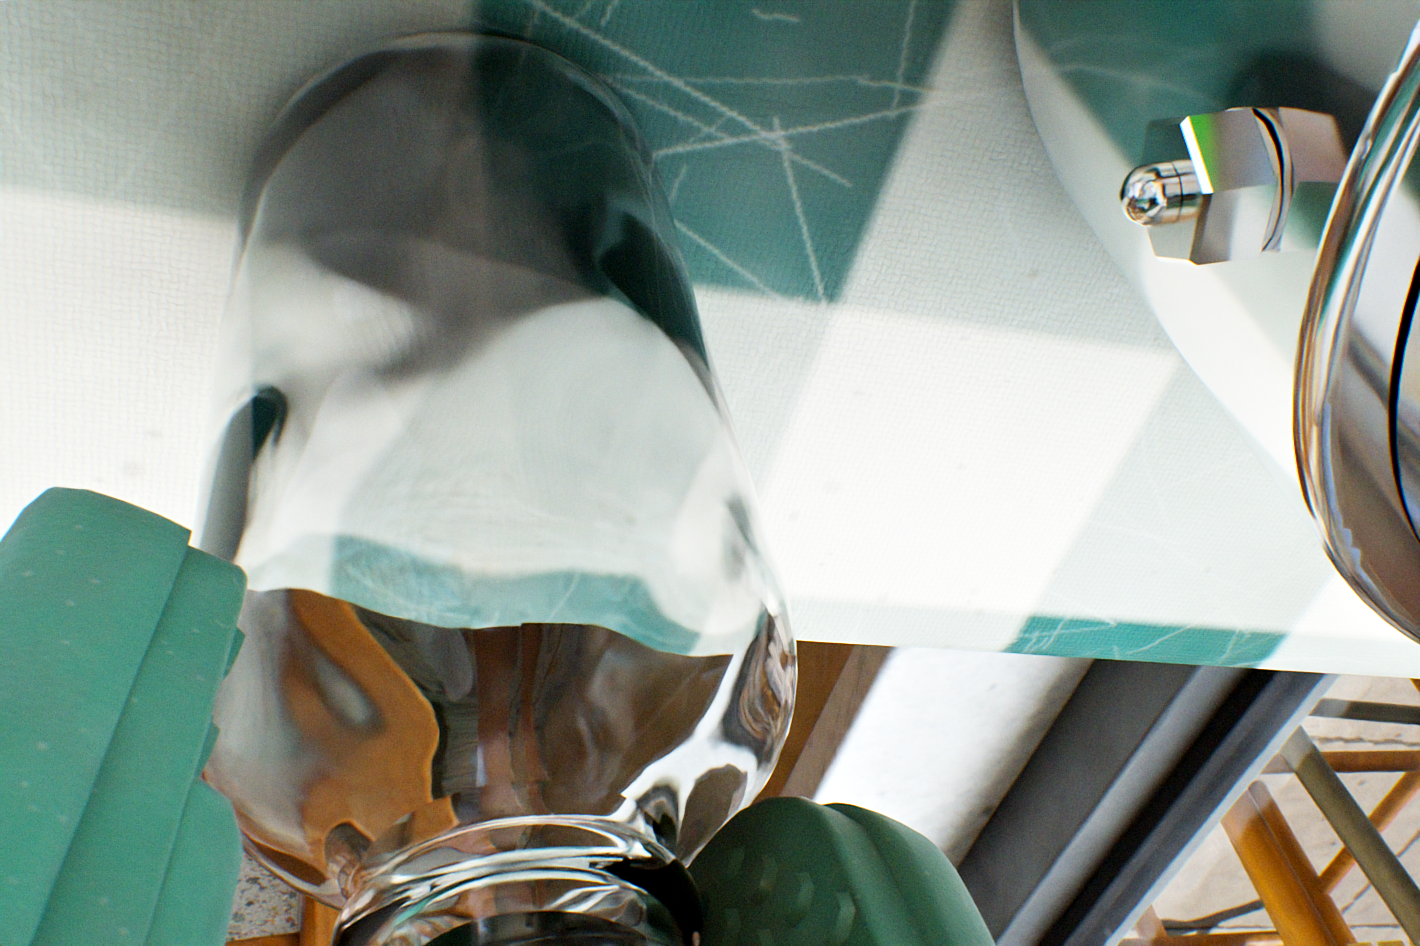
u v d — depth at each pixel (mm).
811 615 189
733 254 149
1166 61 96
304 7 124
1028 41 122
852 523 179
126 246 136
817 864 78
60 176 130
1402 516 95
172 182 132
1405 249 79
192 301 141
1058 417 173
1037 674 615
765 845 84
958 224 151
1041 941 672
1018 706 629
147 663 57
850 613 190
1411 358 84
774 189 144
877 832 80
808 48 135
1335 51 78
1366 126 76
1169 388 173
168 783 51
